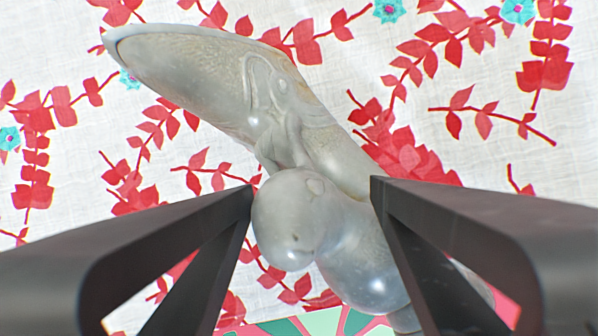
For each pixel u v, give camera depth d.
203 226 0.077
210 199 0.087
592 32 0.232
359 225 0.113
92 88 0.269
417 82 0.245
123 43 0.108
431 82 0.244
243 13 0.255
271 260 0.093
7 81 0.276
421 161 0.247
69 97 0.271
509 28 0.238
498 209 0.053
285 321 0.262
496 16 0.238
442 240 0.061
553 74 0.236
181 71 0.119
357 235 0.112
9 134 0.278
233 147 0.260
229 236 0.097
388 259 0.109
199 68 0.121
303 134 0.142
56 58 0.271
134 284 0.053
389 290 0.110
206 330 0.078
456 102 0.243
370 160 0.154
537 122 0.238
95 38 0.267
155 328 0.075
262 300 0.263
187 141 0.263
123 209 0.271
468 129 0.243
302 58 0.252
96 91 0.269
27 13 0.272
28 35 0.273
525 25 0.237
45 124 0.274
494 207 0.055
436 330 0.069
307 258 0.093
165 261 0.061
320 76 0.252
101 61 0.268
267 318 0.263
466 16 0.240
